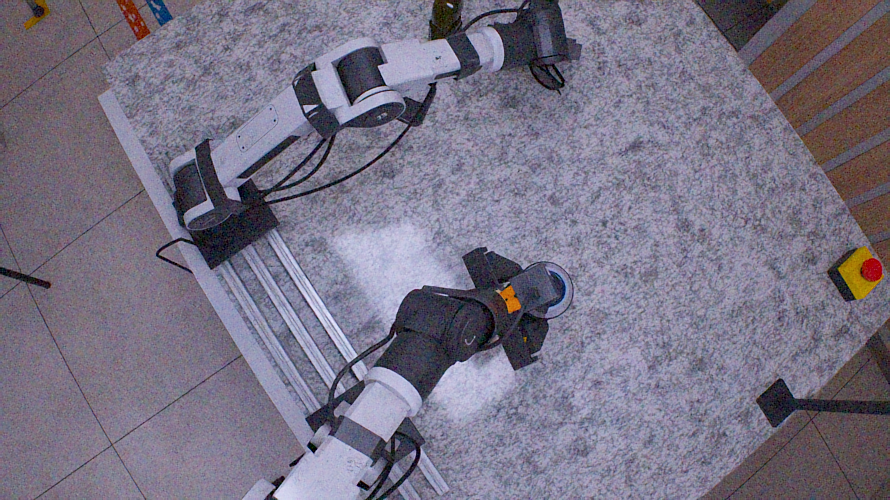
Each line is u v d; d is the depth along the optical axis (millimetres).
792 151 1032
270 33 1019
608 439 929
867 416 1776
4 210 1752
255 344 930
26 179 1774
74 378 1677
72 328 1702
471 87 1018
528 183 994
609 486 916
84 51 1860
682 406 943
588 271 974
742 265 989
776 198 1014
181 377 1698
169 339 1715
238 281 922
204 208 776
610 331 958
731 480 1723
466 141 1001
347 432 511
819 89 1421
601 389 942
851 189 1513
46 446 1634
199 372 1704
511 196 989
